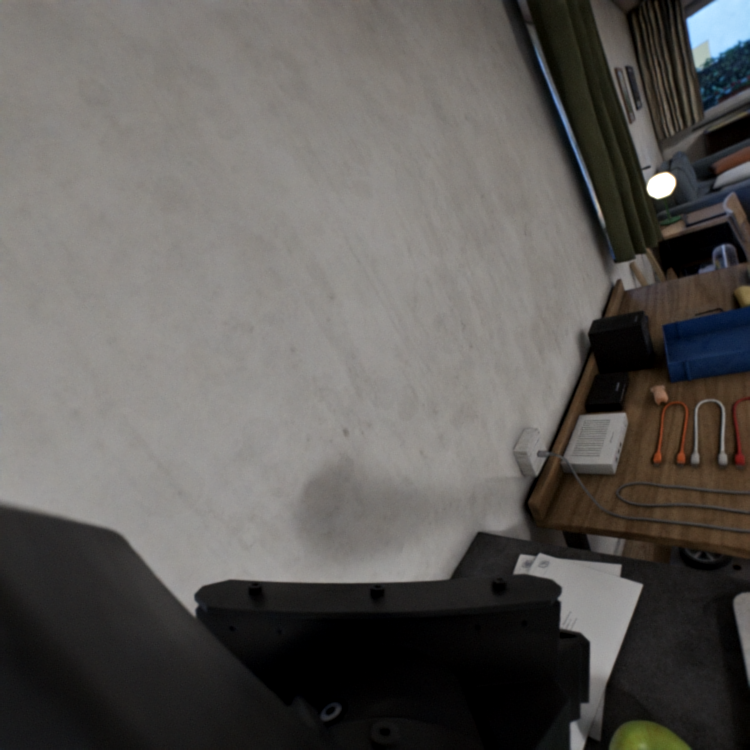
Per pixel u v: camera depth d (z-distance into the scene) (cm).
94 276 33.6
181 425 38.4
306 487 47.5
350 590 11.0
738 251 266.8
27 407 29.2
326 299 52.1
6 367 28.4
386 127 64.0
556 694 9.4
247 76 46.2
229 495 41.0
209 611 9.6
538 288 97.2
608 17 274.2
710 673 33.6
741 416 70.5
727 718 30.7
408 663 9.4
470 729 7.8
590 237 138.6
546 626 10.2
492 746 8.2
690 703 32.6
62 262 31.8
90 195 33.5
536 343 92.6
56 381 31.0
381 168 61.9
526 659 10.2
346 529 50.7
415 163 68.2
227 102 44.1
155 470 36.2
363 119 60.3
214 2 43.6
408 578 57.3
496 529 74.2
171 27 39.6
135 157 36.5
